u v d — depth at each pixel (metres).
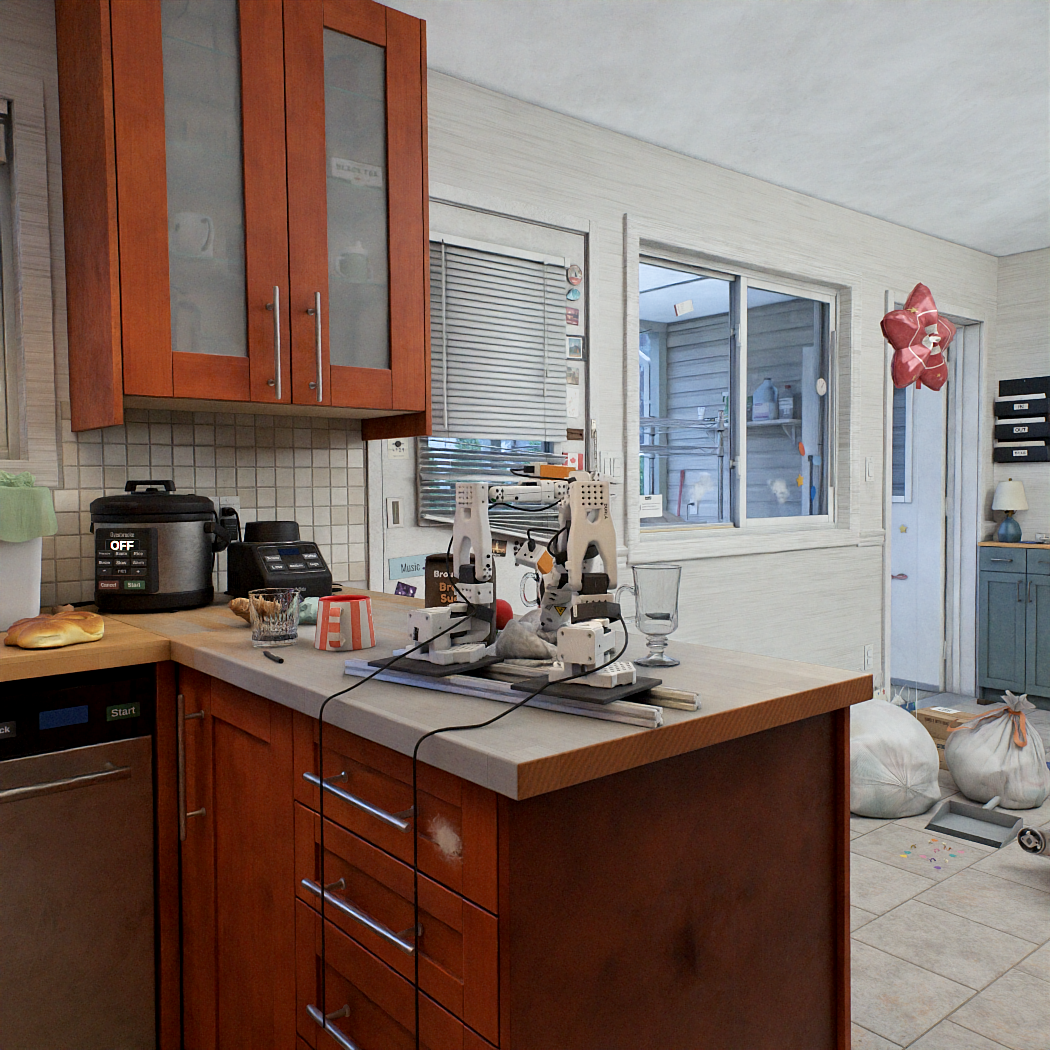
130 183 1.899
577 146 3.135
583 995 1.026
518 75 2.794
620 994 1.064
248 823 1.484
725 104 3.021
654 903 1.097
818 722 1.308
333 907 1.254
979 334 5.034
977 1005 2.130
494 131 2.910
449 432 2.792
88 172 1.965
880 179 3.788
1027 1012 2.104
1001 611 4.952
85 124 1.968
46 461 2.108
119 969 1.661
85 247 2.004
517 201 2.976
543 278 3.015
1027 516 5.062
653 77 2.816
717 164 3.584
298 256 2.136
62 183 2.124
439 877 1.053
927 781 3.310
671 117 3.122
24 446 2.096
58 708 1.582
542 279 3.009
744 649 3.795
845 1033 1.348
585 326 3.181
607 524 1.204
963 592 5.138
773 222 3.842
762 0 2.381
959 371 5.104
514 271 2.931
